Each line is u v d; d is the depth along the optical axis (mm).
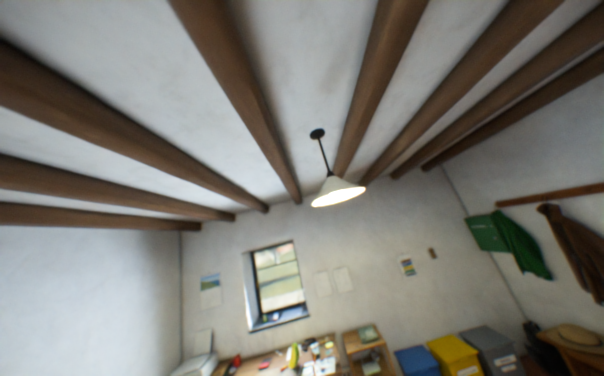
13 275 1090
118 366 1477
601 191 1300
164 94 613
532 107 1340
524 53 885
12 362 1015
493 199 2081
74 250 1390
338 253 2365
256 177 1516
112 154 822
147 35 453
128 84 553
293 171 1602
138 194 1167
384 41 526
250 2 444
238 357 1945
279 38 538
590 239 1364
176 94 624
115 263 1645
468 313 2094
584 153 1344
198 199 1662
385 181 2663
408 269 2261
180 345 2092
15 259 1112
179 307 2209
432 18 599
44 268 1218
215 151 1006
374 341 1791
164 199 1367
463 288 2177
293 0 461
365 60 649
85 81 515
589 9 730
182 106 676
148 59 503
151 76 548
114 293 1578
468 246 2329
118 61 490
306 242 2427
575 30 781
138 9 406
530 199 1723
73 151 748
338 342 2054
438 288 2189
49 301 1203
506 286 2169
